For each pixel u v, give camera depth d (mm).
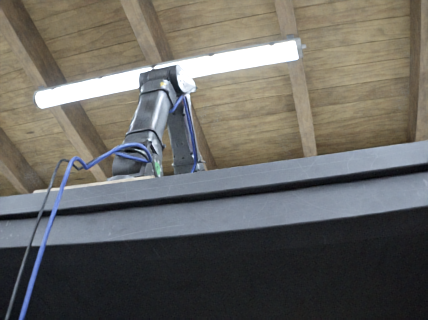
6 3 1788
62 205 544
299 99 2046
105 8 1934
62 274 679
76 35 2047
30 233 540
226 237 474
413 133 2206
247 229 461
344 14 1881
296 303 702
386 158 460
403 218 433
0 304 821
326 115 2330
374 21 1891
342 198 454
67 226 531
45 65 2069
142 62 2151
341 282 641
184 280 659
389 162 455
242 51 1829
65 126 2267
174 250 501
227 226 470
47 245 519
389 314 734
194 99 2308
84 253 523
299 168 484
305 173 477
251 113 2356
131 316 787
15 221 562
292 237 467
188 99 977
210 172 516
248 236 470
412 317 747
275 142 2504
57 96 2024
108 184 548
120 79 1946
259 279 643
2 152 2527
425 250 568
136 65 2166
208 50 2079
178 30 2010
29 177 2763
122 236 498
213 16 1941
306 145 2265
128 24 1993
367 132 2402
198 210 495
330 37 1977
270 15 1918
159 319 787
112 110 2397
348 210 442
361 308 713
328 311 724
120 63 2161
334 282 642
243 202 486
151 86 864
